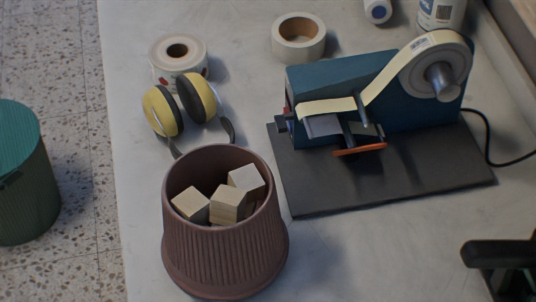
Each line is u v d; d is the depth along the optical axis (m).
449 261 1.178
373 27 1.534
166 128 1.313
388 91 1.246
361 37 1.516
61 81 2.770
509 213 1.232
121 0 1.617
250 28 1.545
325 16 1.561
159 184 1.295
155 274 1.182
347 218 1.237
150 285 1.169
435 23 1.460
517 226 1.215
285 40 1.445
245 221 1.025
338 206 1.233
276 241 1.117
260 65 1.474
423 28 1.487
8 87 2.759
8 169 2.069
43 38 2.925
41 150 2.181
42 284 2.226
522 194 1.255
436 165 1.280
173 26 1.557
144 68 1.480
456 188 1.268
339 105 1.219
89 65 2.819
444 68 1.159
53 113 2.668
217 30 1.544
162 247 1.175
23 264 2.272
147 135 1.368
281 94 1.422
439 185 1.253
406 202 1.253
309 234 1.219
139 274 1.183
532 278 1.115
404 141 1.316
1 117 2.194
